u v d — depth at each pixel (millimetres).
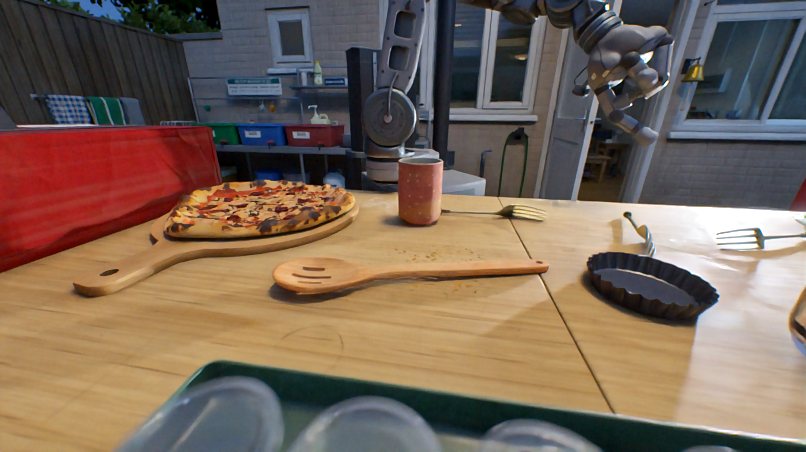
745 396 178
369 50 820
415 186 415
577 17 472
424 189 416
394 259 344
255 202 500
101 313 248
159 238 368
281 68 3053
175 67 3102
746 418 165
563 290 285
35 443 150
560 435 145
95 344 215
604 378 190
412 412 156
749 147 2611
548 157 2867
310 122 3228
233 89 3115
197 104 3388
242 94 3117
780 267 330
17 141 315
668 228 443
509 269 306
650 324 239
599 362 202
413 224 450
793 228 446
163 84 2987
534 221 470
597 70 462
